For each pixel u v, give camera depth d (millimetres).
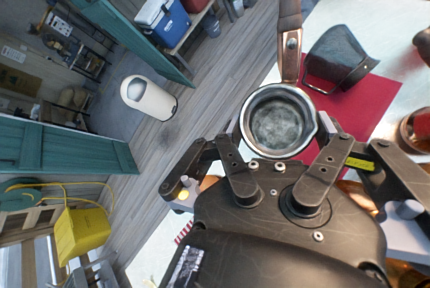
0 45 2059
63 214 1627
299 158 322
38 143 1003
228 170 77
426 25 247
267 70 1299
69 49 2327
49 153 1039
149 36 1424
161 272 425
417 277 94
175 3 1086
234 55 1505
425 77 236
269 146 222
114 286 1436
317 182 53
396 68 262
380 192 59
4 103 2228
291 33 90
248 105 130
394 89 256
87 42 2942
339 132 89
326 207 52
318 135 107
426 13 250
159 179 1616
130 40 1082
